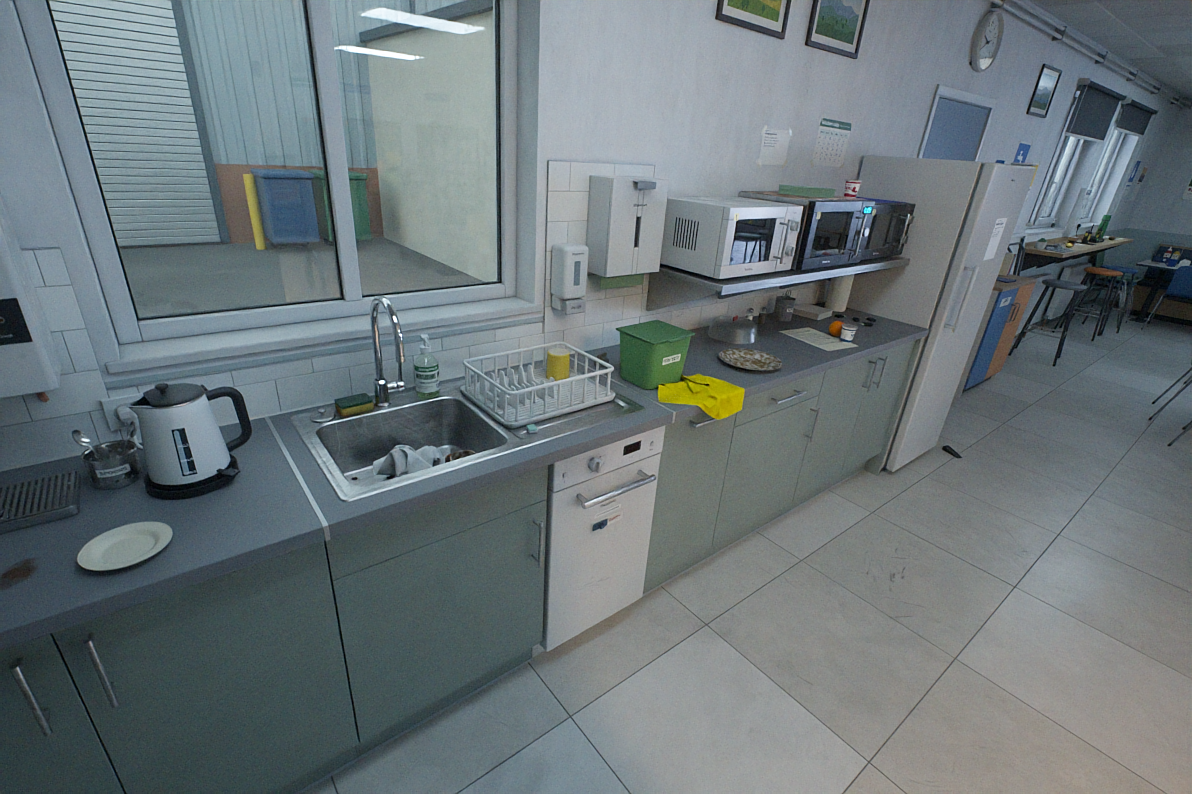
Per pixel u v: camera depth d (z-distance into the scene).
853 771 1.692
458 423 1.817
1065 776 1.719
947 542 2.758
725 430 2.108
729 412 1.992
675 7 1.977
